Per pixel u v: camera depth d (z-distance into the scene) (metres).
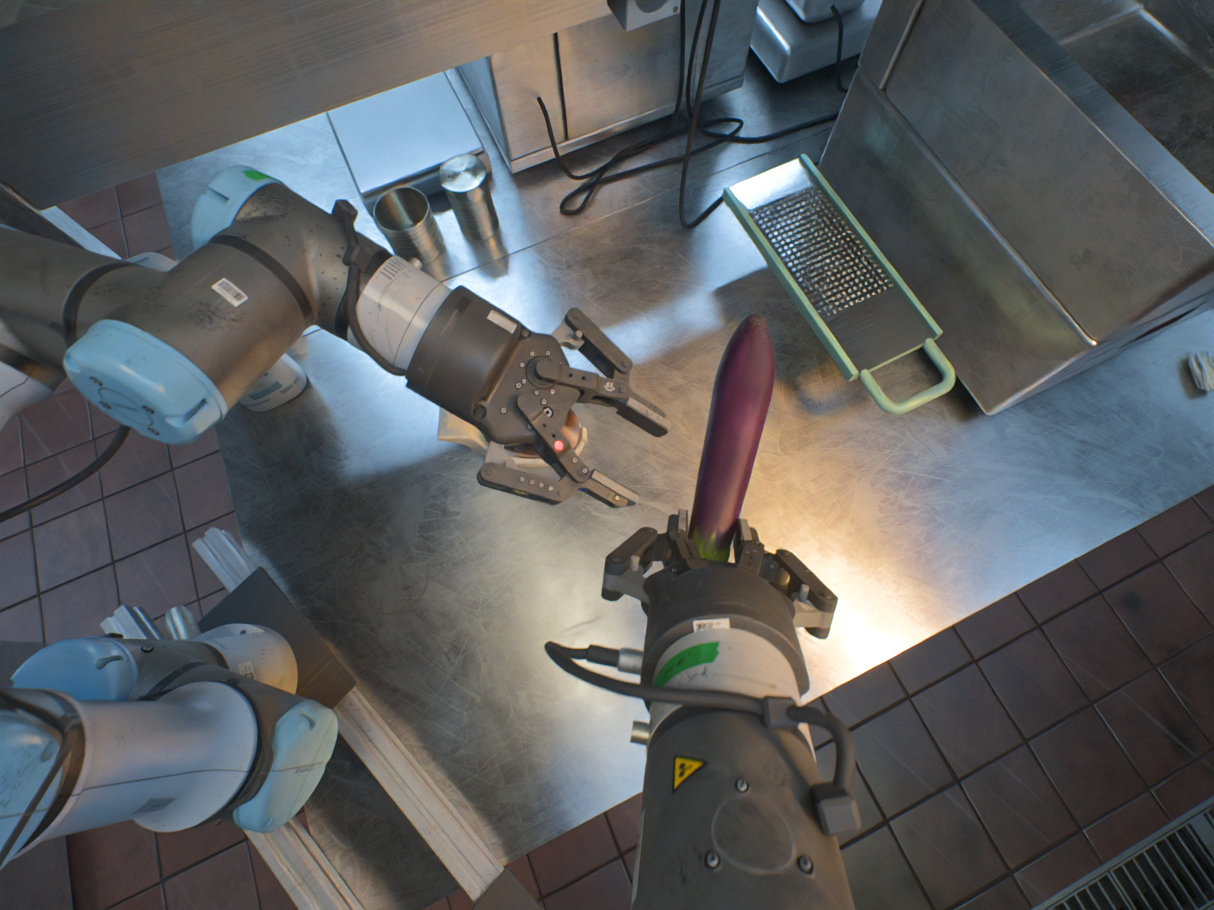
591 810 0.584
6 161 0.456
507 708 0.617
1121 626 1.435
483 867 0.543
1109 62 0.639
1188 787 1.317
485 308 0.342
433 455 0.715
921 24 0.565
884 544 0.667
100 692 0.402
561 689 0.622
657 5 0.538
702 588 0.257
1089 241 0.500
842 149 0.736
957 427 0.713
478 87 0.800
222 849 1.317
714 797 0.160
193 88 0.468
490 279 0.800
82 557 1.548
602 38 0.714
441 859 0.546
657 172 0.857
